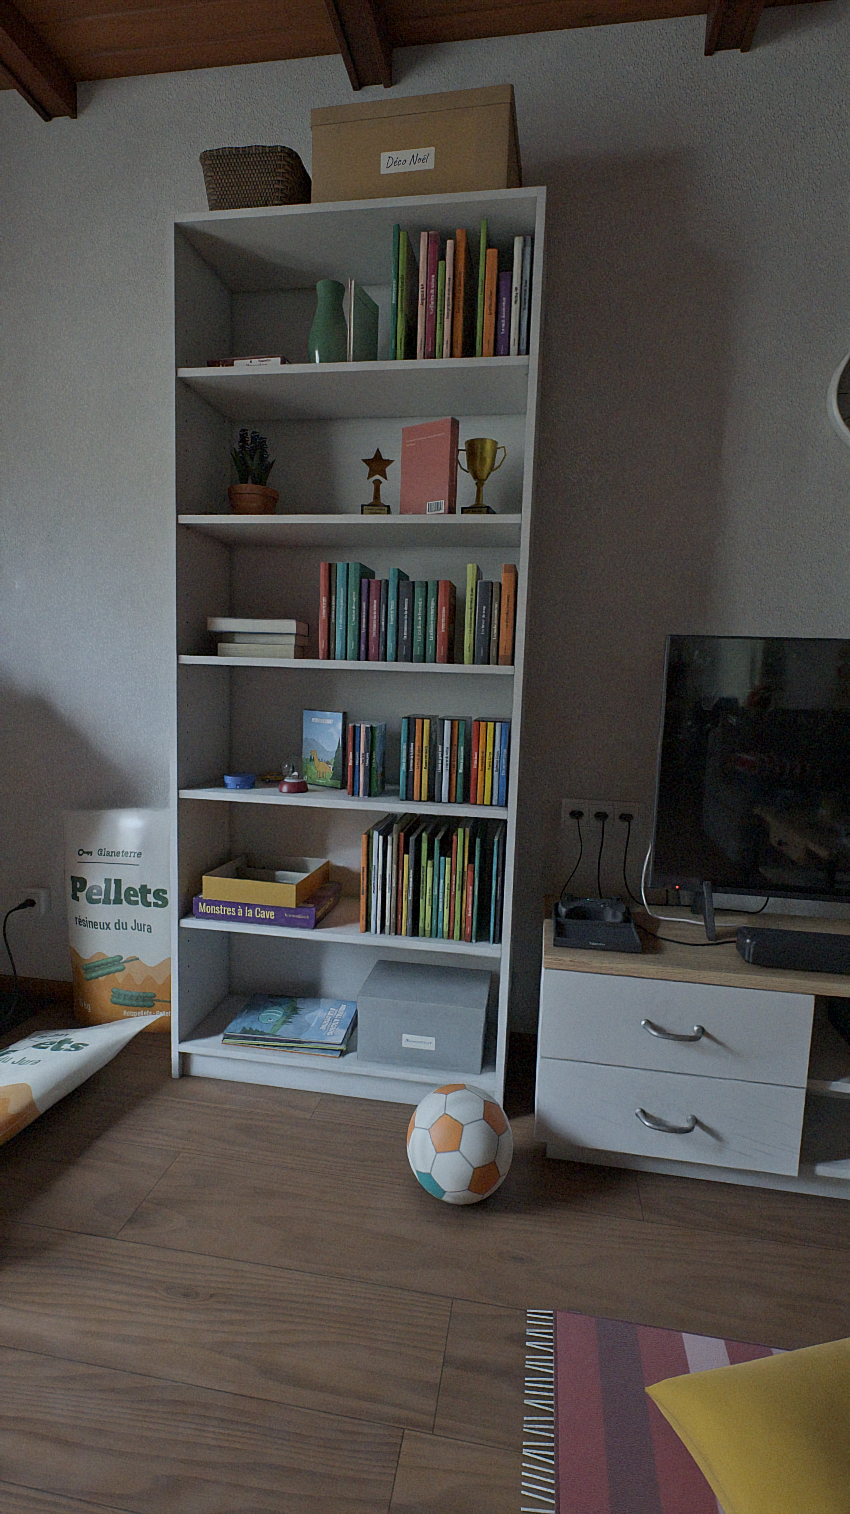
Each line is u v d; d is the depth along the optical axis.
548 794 1.825
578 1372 1.024
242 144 1.782
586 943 1.416
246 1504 0.854
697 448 1.683
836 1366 0.931
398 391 1.594
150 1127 1.543
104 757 2.019
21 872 2.101
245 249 1.605
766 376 1.644
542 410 1.731
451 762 1.594
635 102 1.630
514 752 1.514
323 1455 0.910
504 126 1.407
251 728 1.904
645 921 1.601
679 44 1.603
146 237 1.846
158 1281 1.158
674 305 1.660
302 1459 0.904
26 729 2.050
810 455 1.646
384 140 1.454
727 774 1.535
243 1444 0.920
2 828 2.097
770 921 1.630
